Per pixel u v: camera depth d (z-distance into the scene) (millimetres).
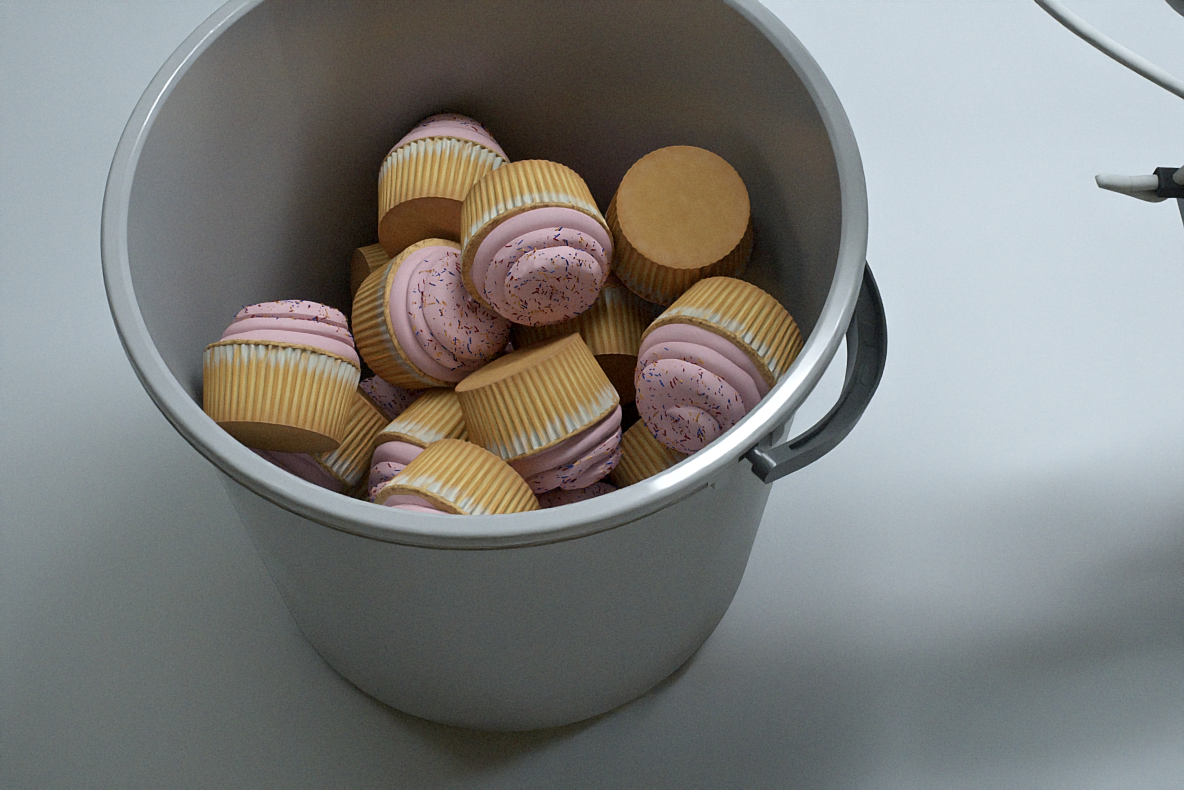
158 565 1025
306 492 768
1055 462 1054
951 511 1040
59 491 1046
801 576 1022
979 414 1068
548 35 952
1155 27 1198
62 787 967
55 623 1009
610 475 942
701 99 939
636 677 955
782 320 892
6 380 1079
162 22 1200
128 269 820
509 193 901
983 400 1073
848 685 993
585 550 804
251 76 910
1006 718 985
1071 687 993
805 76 868
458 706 946
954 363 1084
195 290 918
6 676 995
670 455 916
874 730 982
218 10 885
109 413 1069
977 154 1152
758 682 994
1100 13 1204
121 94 1174
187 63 872
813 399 1073
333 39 930
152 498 1044
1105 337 1092
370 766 973
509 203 896
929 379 1079
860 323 871
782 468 784
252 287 974
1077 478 1050
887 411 1069
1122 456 1056
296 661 999
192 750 976
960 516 1039
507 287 889
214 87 893
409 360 928
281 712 986
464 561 799
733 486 836
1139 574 1023
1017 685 993
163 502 1043
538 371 880
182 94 874
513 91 980
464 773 971
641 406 892
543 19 946
